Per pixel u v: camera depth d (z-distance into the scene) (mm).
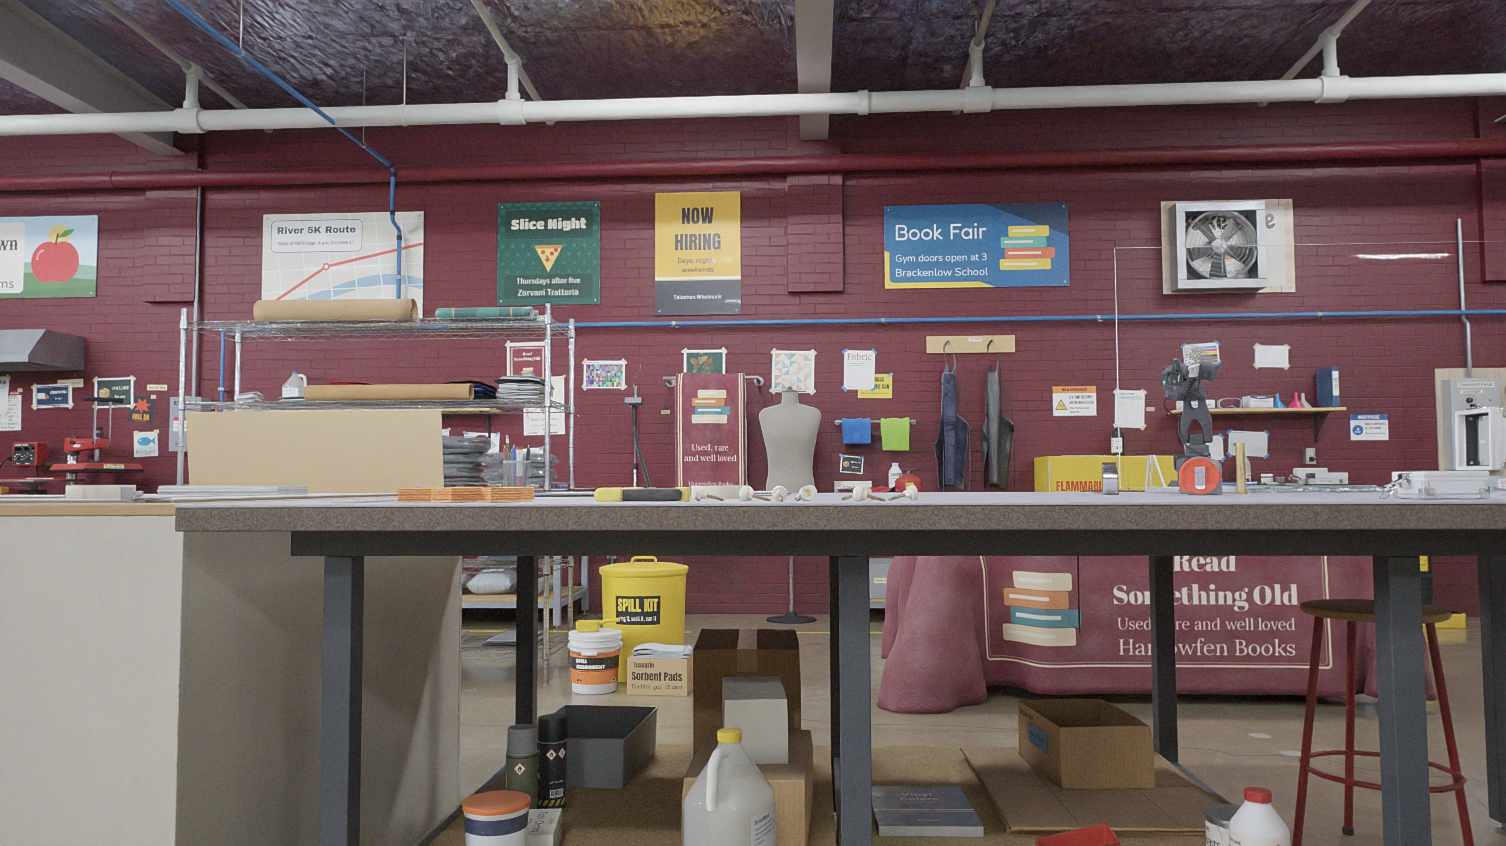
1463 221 7188
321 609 2181
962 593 4339
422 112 6487
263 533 1954
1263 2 6149
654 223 7540
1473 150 7050
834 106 6340
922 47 6696
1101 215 7344
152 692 1691
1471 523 1494
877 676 4956
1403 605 1655
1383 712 1679
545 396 4826
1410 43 6653
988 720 4032
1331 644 4234
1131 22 6381
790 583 6995
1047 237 7346
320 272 7661
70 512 1715
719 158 7372
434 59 6857
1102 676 4302
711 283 7476
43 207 7836
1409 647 1651
